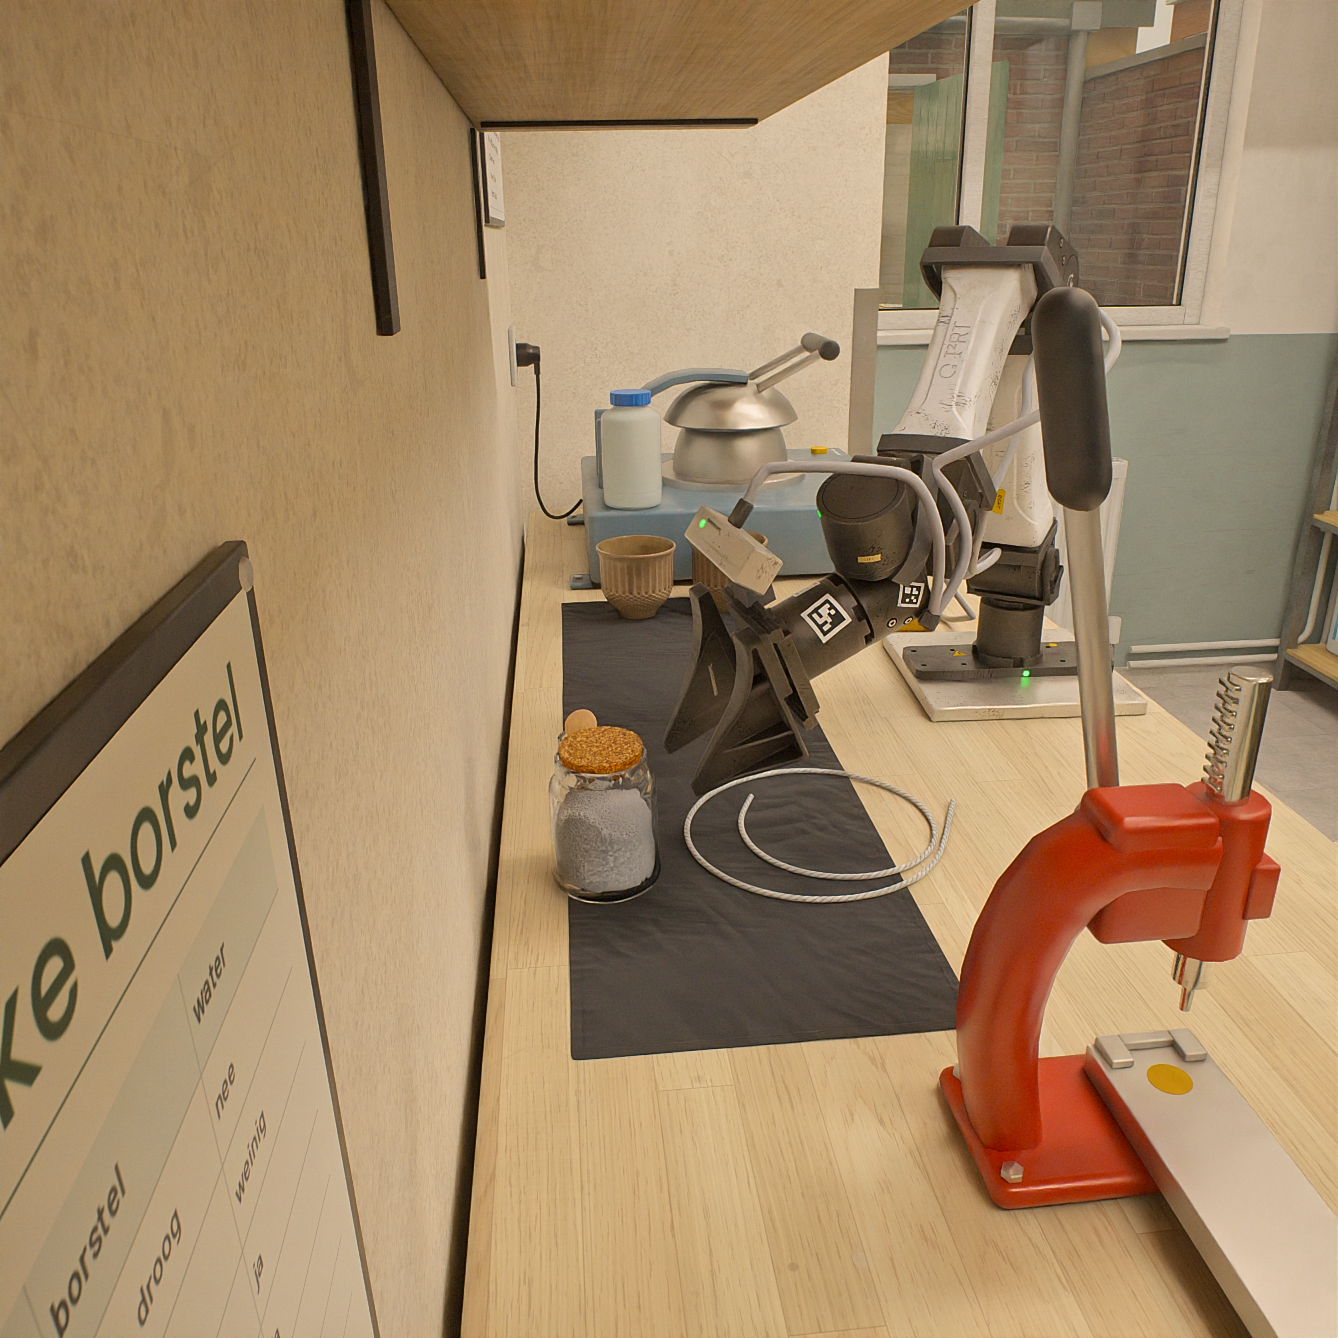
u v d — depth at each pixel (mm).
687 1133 558
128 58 191
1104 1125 538
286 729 279
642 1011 646
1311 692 3345
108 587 174
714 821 854
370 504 415
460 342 828
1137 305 3094
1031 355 820
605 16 531
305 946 262
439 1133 507
